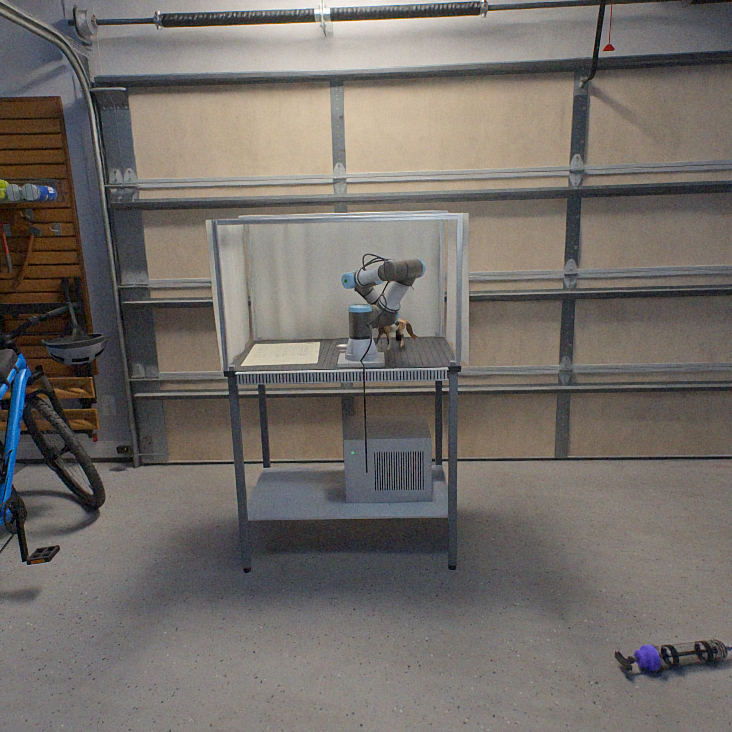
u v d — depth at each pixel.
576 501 3.061
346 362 2.319
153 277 3.414
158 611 2.288
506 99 3.142
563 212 3.260
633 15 3.084
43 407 2.814
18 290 3.491
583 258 3.312
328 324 2.877
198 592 2.395
